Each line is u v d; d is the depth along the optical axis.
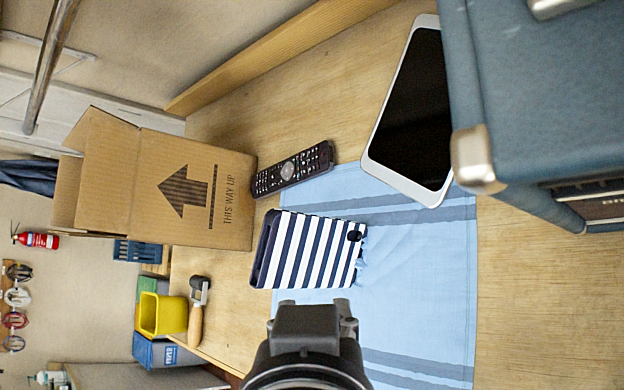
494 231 0.343
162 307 0.806
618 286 0.228
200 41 0.730
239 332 0.675
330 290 0.517
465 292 0.355
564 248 0.278
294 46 0.652
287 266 0.415
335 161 0.559
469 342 0.338
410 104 0.452
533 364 0.277
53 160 1.933
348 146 0.542
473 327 0.338
